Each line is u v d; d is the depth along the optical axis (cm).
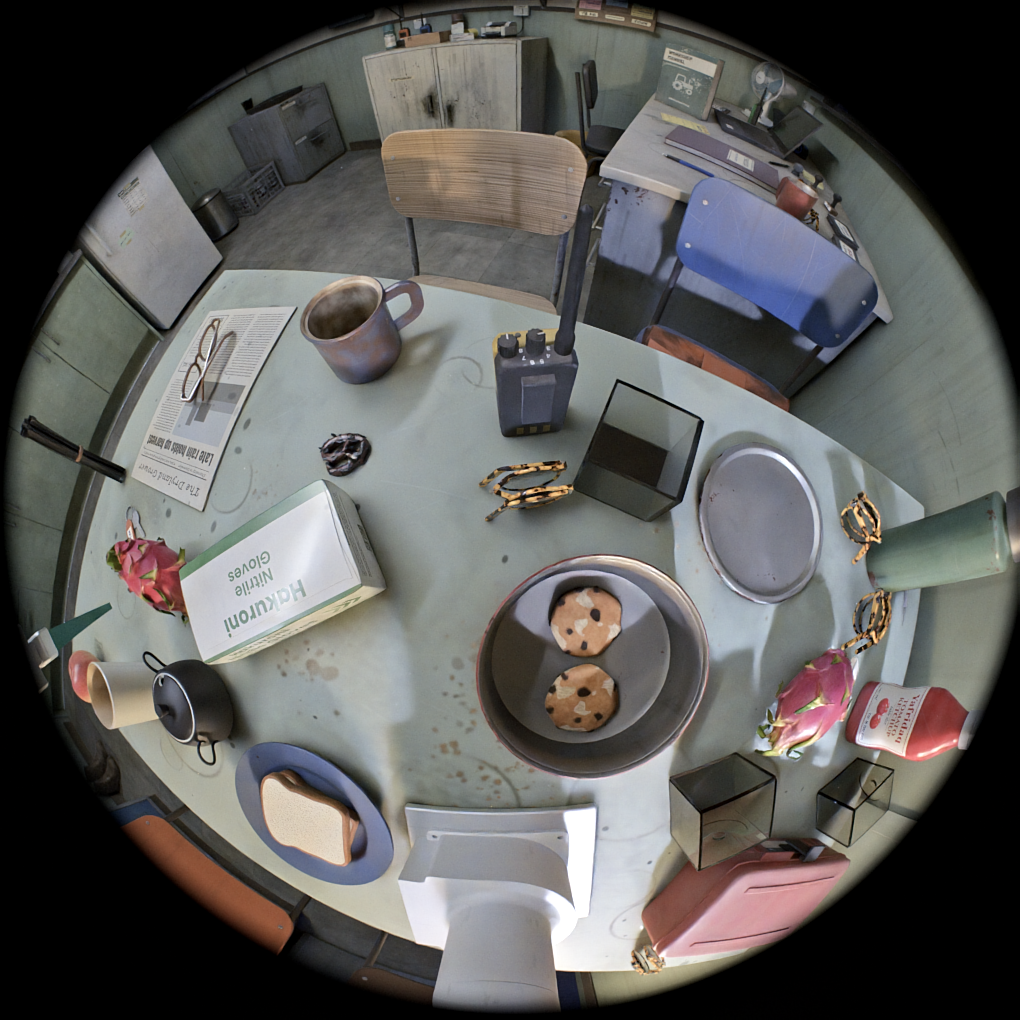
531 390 26.1
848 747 26.2
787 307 51.8
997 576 16.1
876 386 51.7
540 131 145.1
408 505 34.1
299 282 42.4
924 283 31.7
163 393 38.6
